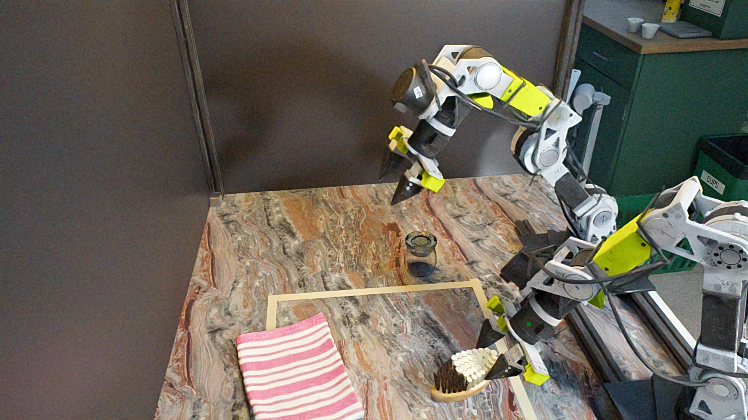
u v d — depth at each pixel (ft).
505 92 2.742
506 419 2.773
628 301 3.476
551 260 2.541
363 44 4.101
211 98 4.195
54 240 1.927
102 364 2.244
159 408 2.856
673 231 2.089
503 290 3.594
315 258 3.908
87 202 2.214
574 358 3.102
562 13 4.145
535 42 4.245
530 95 2.779
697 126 7.766
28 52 1.845
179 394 2.929
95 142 2.334
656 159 7.978
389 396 2.900
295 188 4.714
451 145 4.659
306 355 3.102
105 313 2.309
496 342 3.211
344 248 4.003
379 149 4.601
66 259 2.004
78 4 2.265
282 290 3.623
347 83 4.253
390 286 3.642
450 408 2.832
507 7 4.073
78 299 2.075
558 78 4.346
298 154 4.540
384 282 3.677
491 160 4.786
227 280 3.716
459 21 4.089
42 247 1.844
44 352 1.809
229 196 4.641
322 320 3.251
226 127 4.337
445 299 3.529
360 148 4.575
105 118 2.461
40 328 1.795
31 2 1.888
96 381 2.178
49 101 1.964
